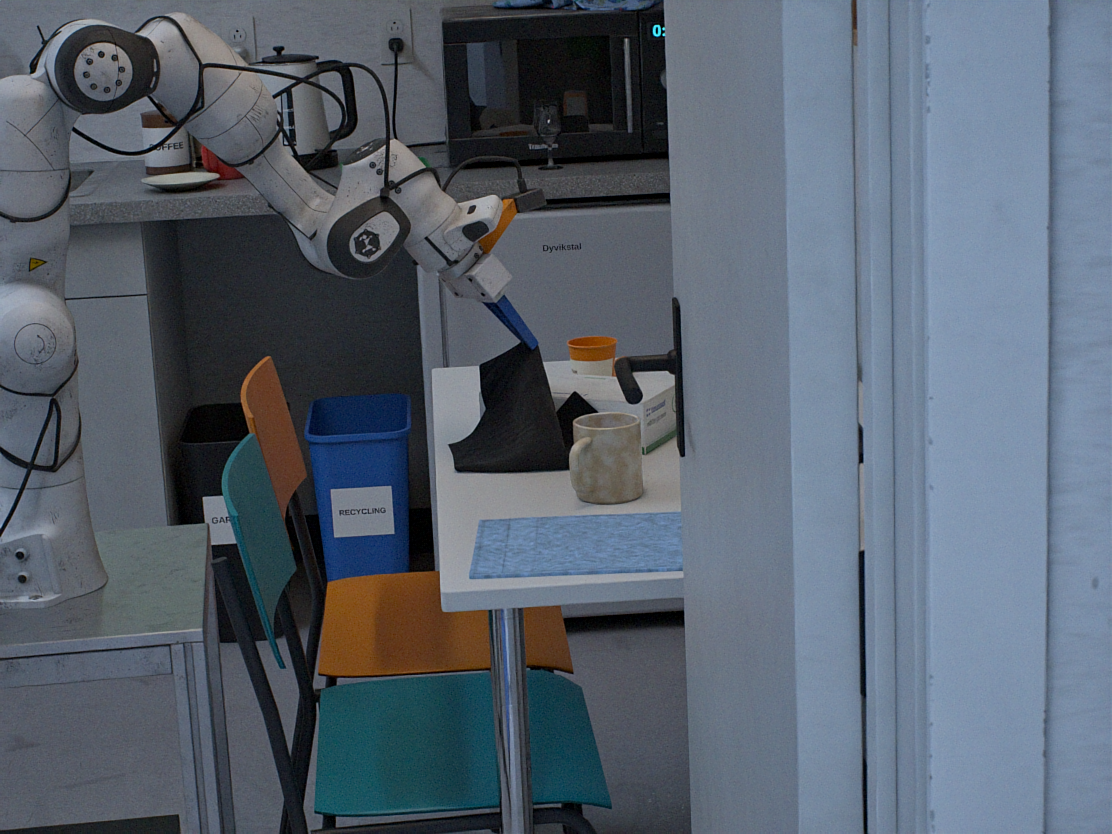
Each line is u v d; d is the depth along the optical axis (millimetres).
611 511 2707
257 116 2768
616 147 4427
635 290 4327
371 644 3196
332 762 2773
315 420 4710
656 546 2550
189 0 4762
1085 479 1212
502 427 2993
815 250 1301
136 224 4280
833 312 1310
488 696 2973
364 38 4803
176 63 2721
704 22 1753
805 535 1342
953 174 1156
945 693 1224
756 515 1549
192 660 2677
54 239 2733
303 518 3429
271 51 4798
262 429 3211
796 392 1321
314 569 3453
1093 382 1200
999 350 1180
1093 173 1173
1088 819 1260
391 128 4852
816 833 1388
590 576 2469
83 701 4265
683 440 2197
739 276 1583
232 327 4934
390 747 2828
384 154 2848
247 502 2806
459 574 2497
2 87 2686
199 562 2923
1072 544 1221
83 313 4314
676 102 2082
